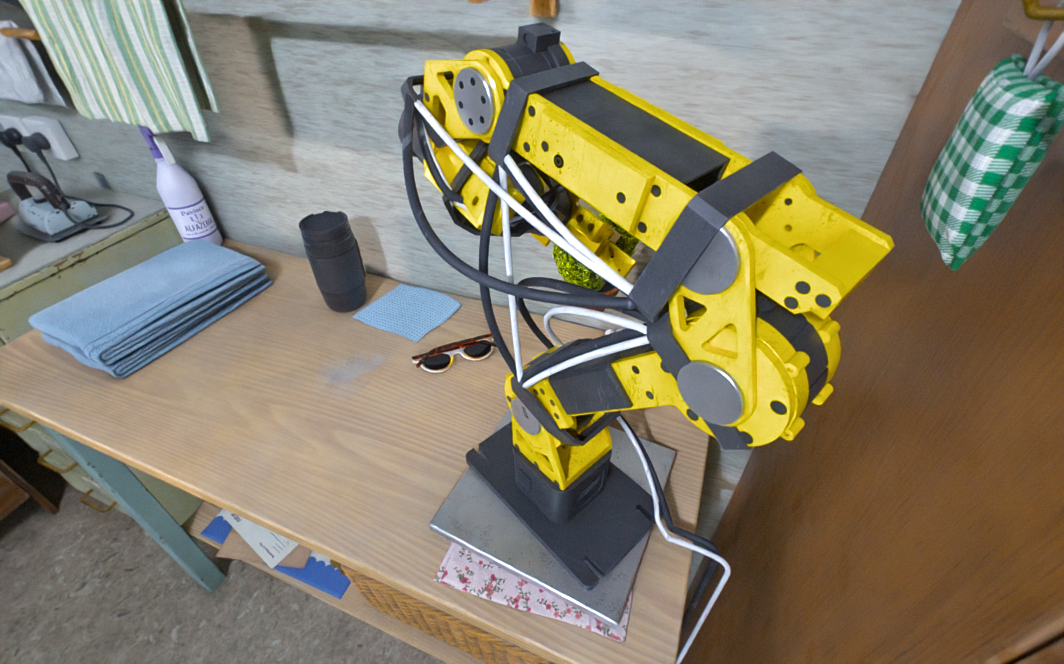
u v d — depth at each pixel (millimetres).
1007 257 282
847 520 407
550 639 477
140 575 1314
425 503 589
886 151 534
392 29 663
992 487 248
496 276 856
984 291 296
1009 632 215
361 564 536
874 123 523
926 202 294
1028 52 313
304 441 661
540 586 504
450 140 346
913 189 442
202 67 632
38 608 1255
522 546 530
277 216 984
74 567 1333
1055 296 238
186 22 601
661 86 580
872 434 401
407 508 584
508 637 488
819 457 513
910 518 315
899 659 289
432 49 659
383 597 934
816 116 539
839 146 547
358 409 702
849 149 545
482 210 363
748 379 261
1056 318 233
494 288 310
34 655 1174
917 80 489
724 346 272
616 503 556
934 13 456
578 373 386
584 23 571
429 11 630
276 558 1111
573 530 533
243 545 1135
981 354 284
